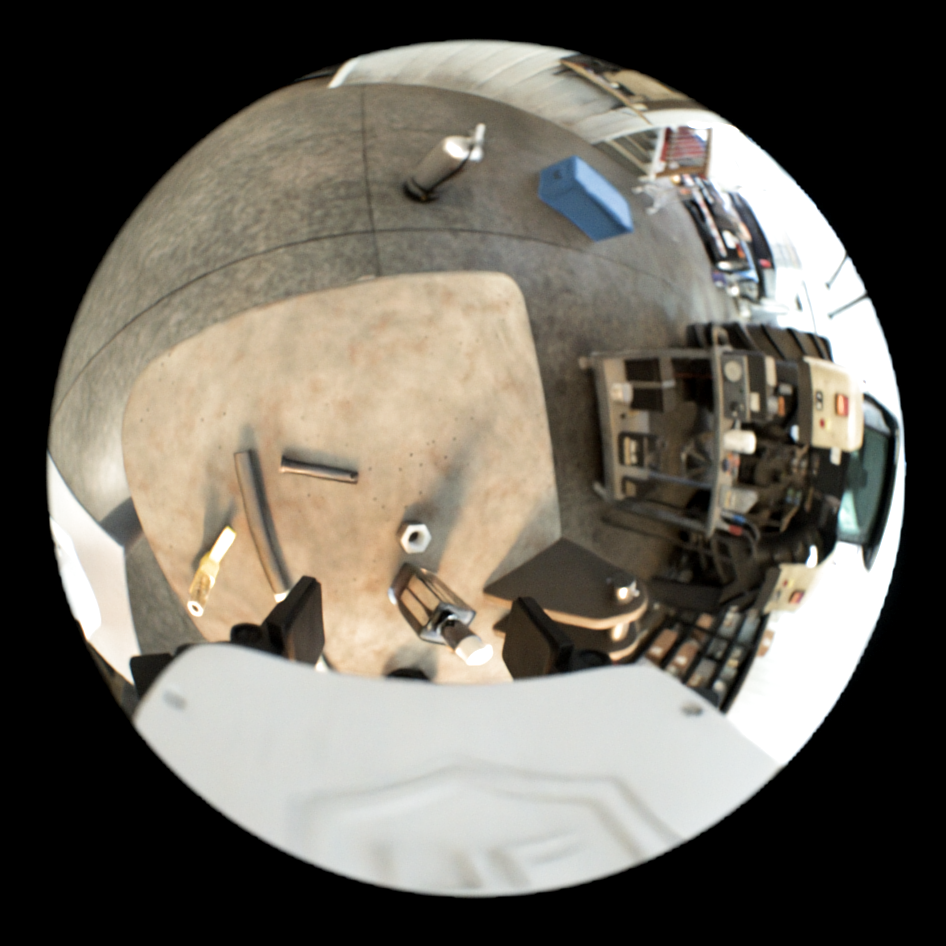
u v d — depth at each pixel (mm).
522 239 1291
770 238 2136
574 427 1683
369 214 872
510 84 596
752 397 910
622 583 311
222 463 212
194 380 180
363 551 307
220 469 212
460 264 1147
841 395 737
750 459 2121
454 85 608
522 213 1259
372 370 283
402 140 779
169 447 173
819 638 1438
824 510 1420
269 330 216
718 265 3787
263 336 214
